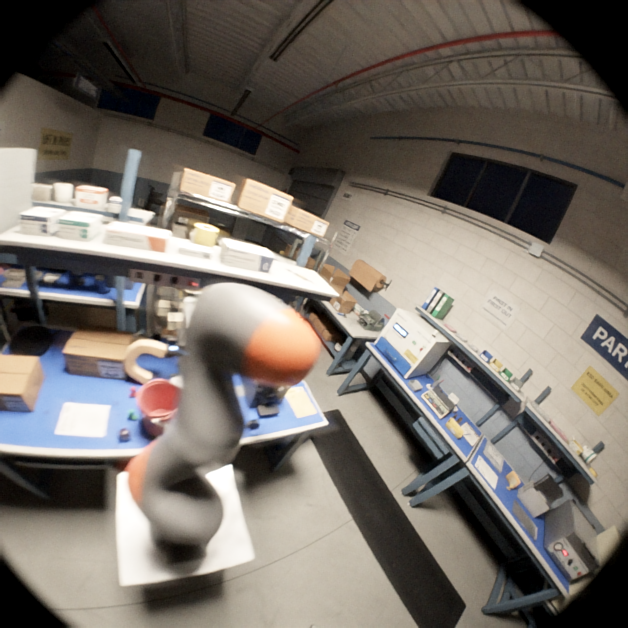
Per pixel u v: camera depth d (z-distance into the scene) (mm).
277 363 277
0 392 346
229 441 303
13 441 343
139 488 279
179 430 283
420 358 1922
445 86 1429
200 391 293
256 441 941
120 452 593
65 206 699
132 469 301
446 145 2272
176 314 1588
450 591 925
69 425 536
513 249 1713
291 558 1045
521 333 1640
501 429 1668
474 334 2071
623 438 645
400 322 2146
